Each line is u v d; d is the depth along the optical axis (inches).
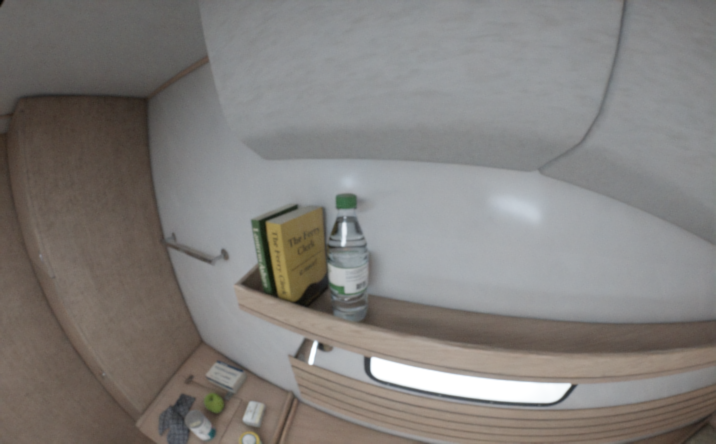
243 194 20.47
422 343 11.44
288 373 28.35
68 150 12.56
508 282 14.66
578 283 12.74
